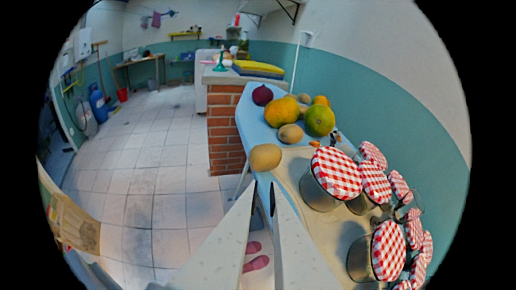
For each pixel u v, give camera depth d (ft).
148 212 2.506
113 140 3.669
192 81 9.036
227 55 2.620
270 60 2.957
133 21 3.548
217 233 0.170
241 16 5.273
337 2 0.796
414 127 0.552
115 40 3.362
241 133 0.905
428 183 0.397
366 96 1.019
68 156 1.920
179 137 4.656
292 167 0.737
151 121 5.015
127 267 1.259
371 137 1.039
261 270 2.202
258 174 0.670
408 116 0.598
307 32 1.461
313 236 0.463
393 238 0.253
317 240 0.450
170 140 4.448
